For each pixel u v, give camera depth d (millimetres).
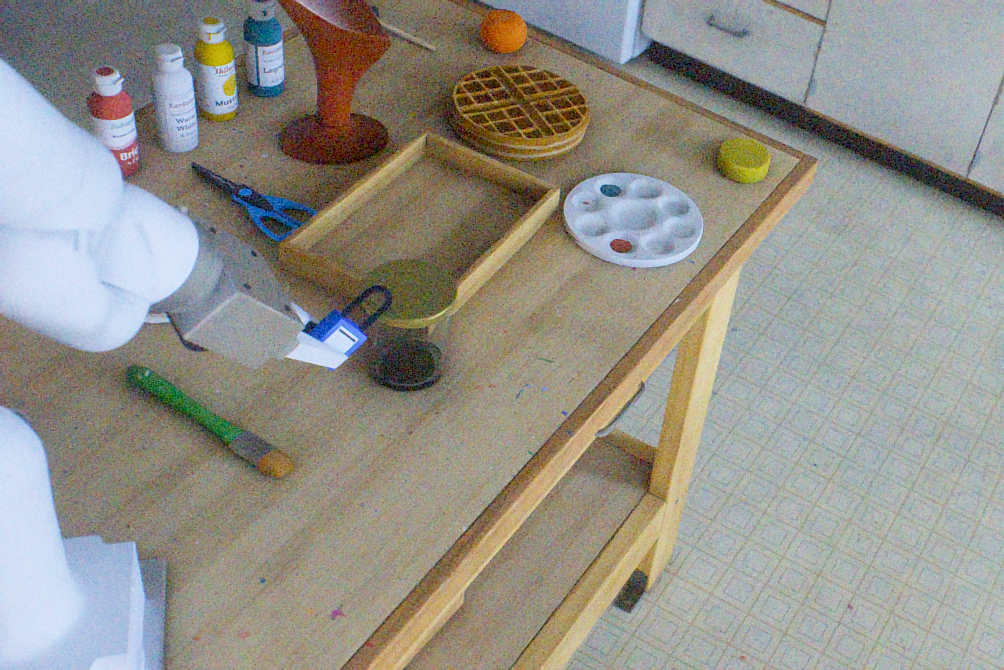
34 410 1207
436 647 1798
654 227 1590
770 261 2989
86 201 839
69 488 1154
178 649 1065
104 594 993
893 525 2479
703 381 1953
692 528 2368
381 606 1136
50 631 953
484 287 1462
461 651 1802
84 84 2920
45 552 911
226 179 1483
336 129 1568
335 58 1502
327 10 1474
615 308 1484
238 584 1121
